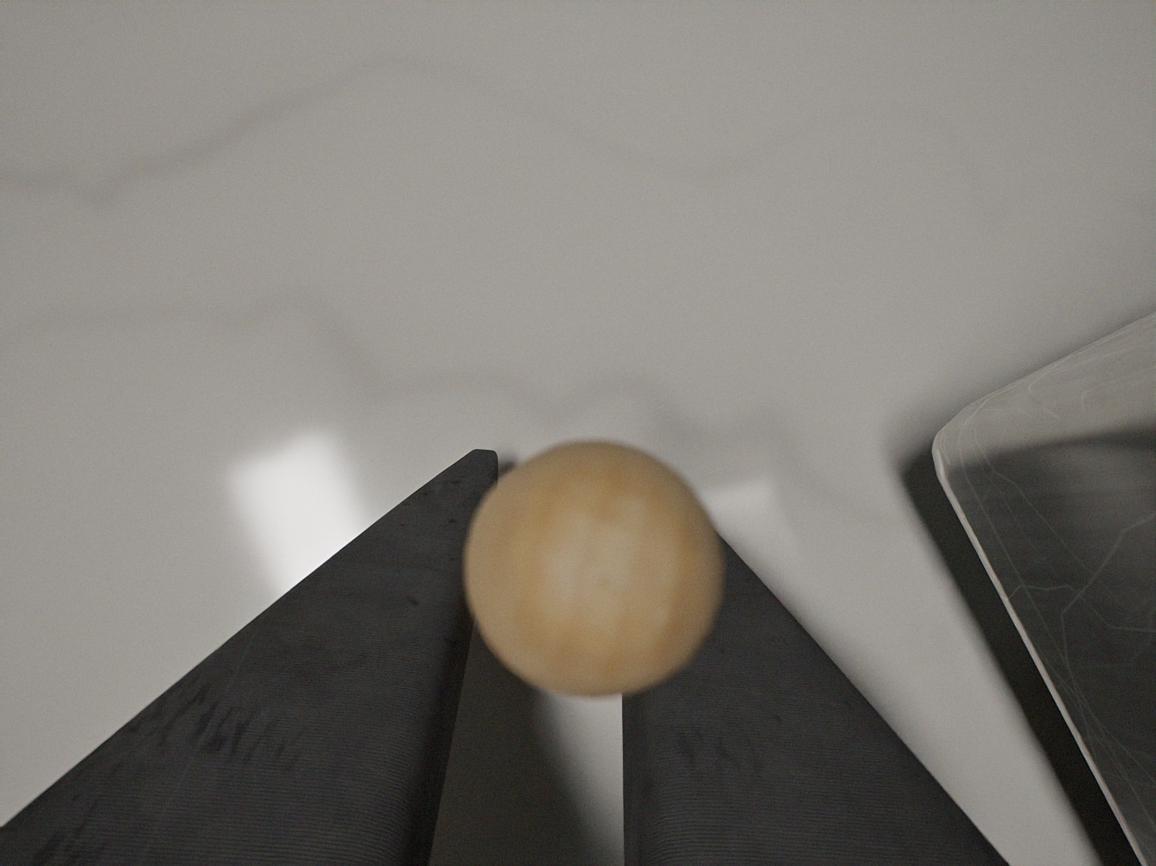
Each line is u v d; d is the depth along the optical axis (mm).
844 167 154
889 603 143
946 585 144
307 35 150
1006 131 158
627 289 147
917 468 147
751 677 86
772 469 145
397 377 142
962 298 152
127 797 68
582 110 152
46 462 136
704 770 75
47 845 63
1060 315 153
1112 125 160
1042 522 92
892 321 150
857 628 142
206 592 134
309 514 138
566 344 145
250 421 139
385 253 145
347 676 82
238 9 150
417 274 145
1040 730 141
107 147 144
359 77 149
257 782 70
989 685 142
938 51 159
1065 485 85
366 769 72
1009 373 150
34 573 133
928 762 139
